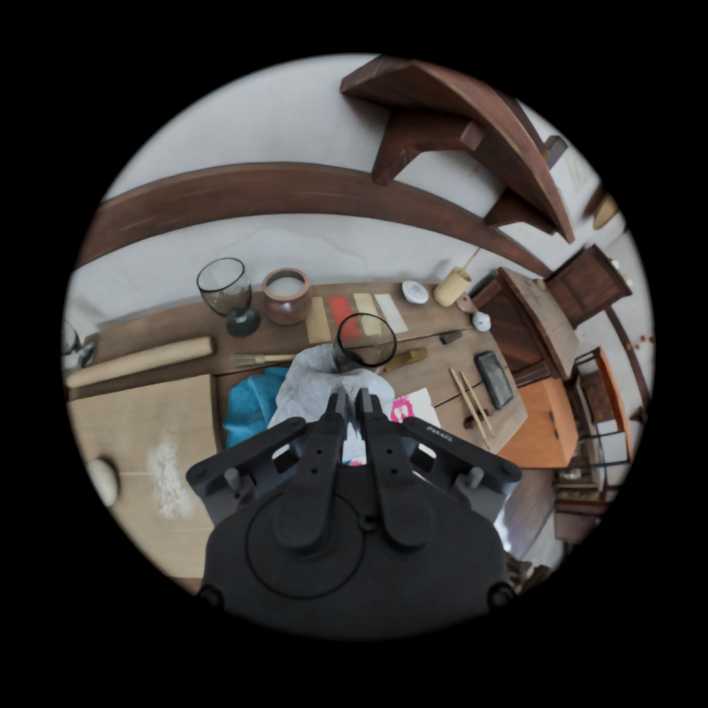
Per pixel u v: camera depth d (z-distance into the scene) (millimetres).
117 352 186
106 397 129
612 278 402
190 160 105
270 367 281
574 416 1088
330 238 338
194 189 138
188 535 105
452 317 481
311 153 171
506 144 72
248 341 295
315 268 404
